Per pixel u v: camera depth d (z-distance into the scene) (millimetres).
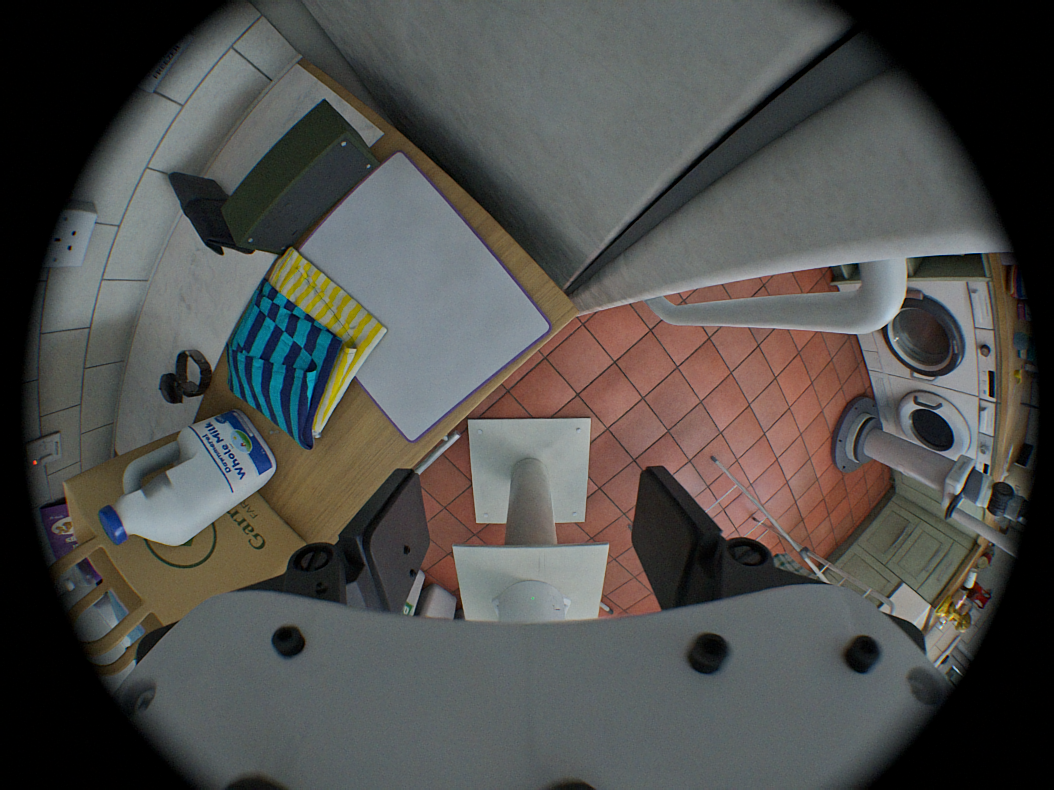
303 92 238
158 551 197
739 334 1208
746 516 1449
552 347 1224
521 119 162
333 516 394
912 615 782
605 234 223
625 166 132
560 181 205
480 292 319
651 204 173
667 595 70
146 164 157
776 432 1327
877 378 1182
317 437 349
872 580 1168
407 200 291
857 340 1201
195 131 189
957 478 592
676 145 93
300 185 223
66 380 191
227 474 279
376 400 348
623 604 1583
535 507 955
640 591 1559
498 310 324
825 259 76
